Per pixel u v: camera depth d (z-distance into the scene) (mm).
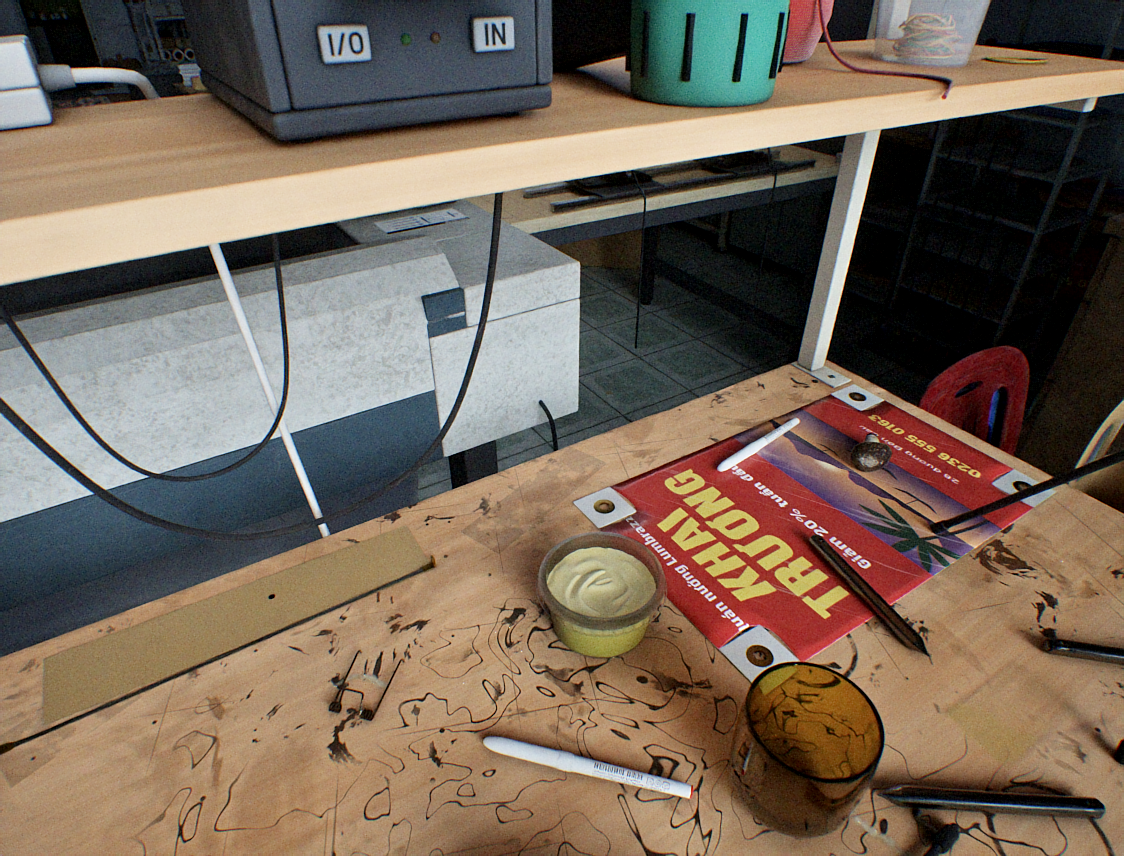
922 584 571
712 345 2741
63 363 630
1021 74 434
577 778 439
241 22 237
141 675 504
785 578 579
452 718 475
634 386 2483
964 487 675
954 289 2584
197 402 694
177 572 1113
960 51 544
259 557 1205
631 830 411
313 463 804
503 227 981
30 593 698
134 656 518
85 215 198
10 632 1010
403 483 1266
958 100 390
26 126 304
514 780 438
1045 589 564
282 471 787
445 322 804
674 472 700
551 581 529
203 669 509
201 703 485
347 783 437
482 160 256
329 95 248
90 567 719
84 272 3495
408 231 970
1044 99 438
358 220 1015
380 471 862
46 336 637
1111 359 1311
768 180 1844
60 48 10638
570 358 937
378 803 426
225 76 298
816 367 864
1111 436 928
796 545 611
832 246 775
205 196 213
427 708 482
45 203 203
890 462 710
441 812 421
